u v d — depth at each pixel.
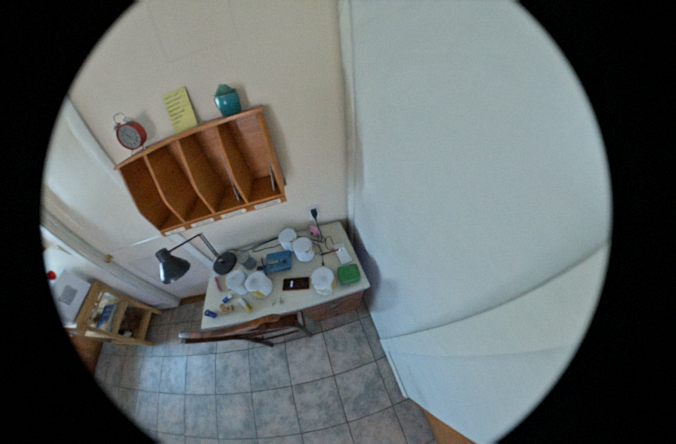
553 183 0.104
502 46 0.100
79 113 0.253
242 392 0.852
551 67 0.066
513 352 0.150
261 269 0.865
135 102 0.345
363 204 0.761
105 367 0.743
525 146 0.125
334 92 0.554
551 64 0.065
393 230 0.535
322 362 1.011
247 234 0.946
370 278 0.976
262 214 0.873
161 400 0.696
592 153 0.060
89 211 0.544
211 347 1.094
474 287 0.246
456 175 0.244
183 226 0.542
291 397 0.838
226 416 0.708
